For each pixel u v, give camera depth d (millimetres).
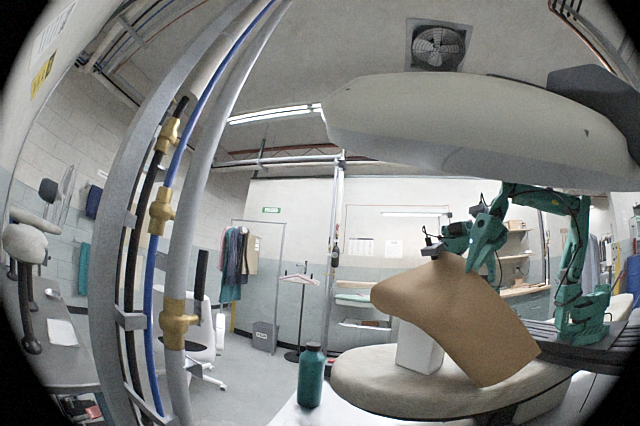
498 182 2366
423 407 174
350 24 1479
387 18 1361
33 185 538
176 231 231
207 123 287
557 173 120
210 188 3531
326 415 332
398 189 2665
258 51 372
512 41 1121
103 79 1149
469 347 192
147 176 300
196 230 3166
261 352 1991
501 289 1837
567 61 892
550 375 109
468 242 356
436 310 258
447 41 1508
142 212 285
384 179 2752
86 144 1212
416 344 288
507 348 159
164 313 195
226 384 1145
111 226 191
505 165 141
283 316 2408
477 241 273
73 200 1092
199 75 368
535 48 1036
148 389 648
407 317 285
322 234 2679
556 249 1794
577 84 132
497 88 135
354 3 1260
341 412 348
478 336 195
